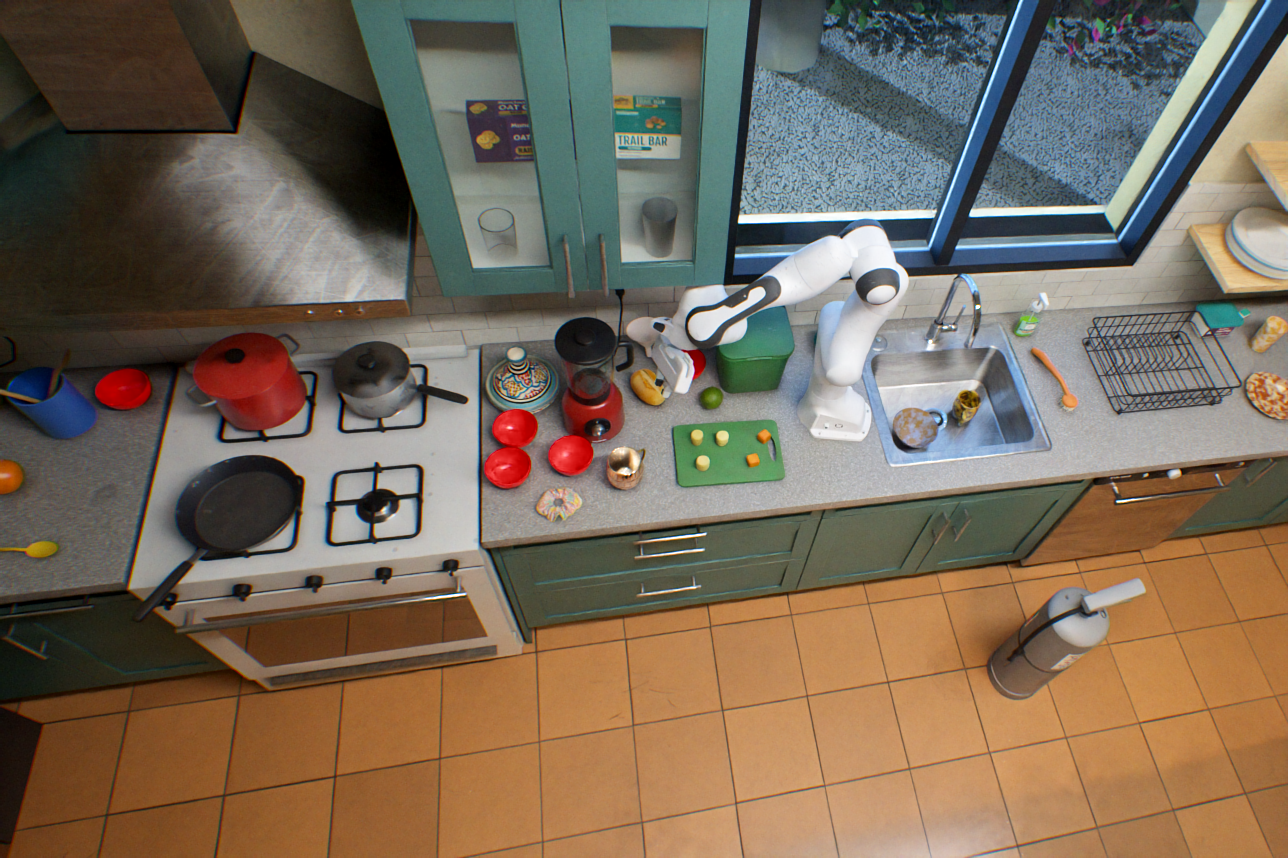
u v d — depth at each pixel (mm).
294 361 2304
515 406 2319
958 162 2382
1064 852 2811
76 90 1389
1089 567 3427
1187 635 3329
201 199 1492
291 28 1620
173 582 1864
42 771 2475
